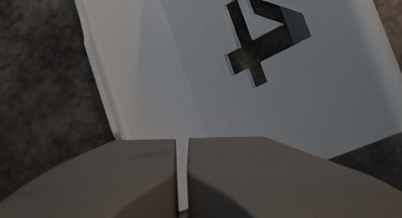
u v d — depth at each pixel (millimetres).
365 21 239
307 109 254
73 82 289
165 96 289
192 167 117
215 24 281
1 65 287
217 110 282
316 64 251
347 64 243
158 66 292
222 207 104
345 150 245
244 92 273
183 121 287
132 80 289
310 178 109
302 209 95
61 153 280
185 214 279
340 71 245
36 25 293
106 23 295
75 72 290
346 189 102
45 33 293
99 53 290
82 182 108
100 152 127
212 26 282
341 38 244
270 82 265
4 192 273
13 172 275
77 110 286
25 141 279
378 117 236
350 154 293
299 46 256
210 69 284
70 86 288
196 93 289
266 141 133
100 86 262
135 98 287
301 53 255
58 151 280
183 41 292
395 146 296
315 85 252
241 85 274
